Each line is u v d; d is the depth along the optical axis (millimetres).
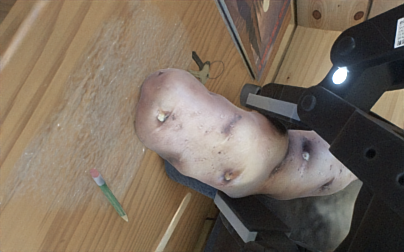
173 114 83
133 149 286
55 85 191
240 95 501
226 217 114
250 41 436
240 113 93
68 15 184
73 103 207
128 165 286
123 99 252
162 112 83
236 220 107
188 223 471
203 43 342
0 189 180
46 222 218
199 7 312
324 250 358
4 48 162
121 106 252
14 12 171
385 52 62
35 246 216
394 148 51
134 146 286
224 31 380
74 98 207
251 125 91
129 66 246
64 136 209
